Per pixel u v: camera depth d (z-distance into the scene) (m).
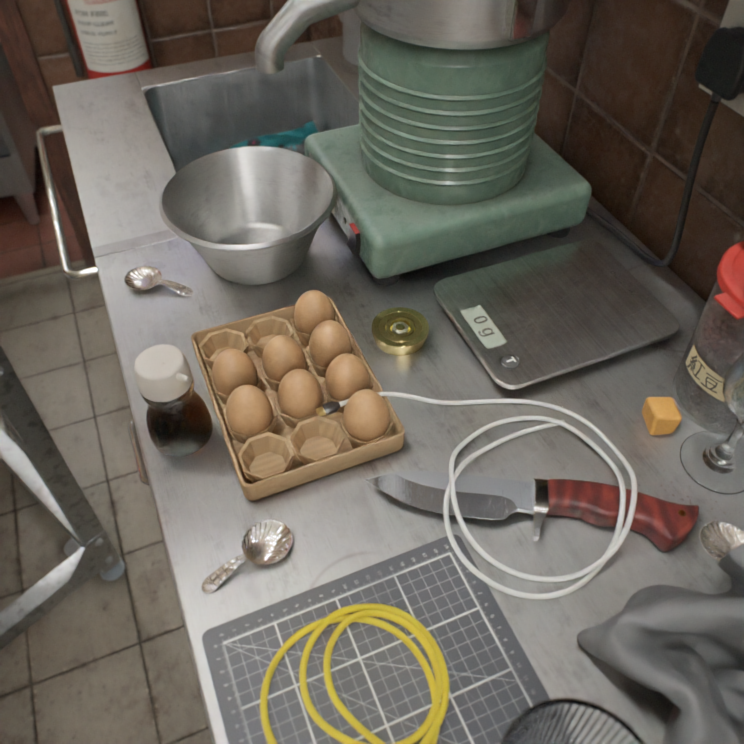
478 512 0.596
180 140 1.203
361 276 0.817
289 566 0.576
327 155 0.851
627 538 0.595
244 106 1.206
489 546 0.589
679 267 0.820
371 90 0.734
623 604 0.556
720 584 0.568
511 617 0.549
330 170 0.833
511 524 0.603
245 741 0.486
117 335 0.751
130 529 1.533
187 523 0.602
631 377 0.715
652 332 0.733
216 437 0.662
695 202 0.768
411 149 0.743
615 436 0.666
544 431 0.669
